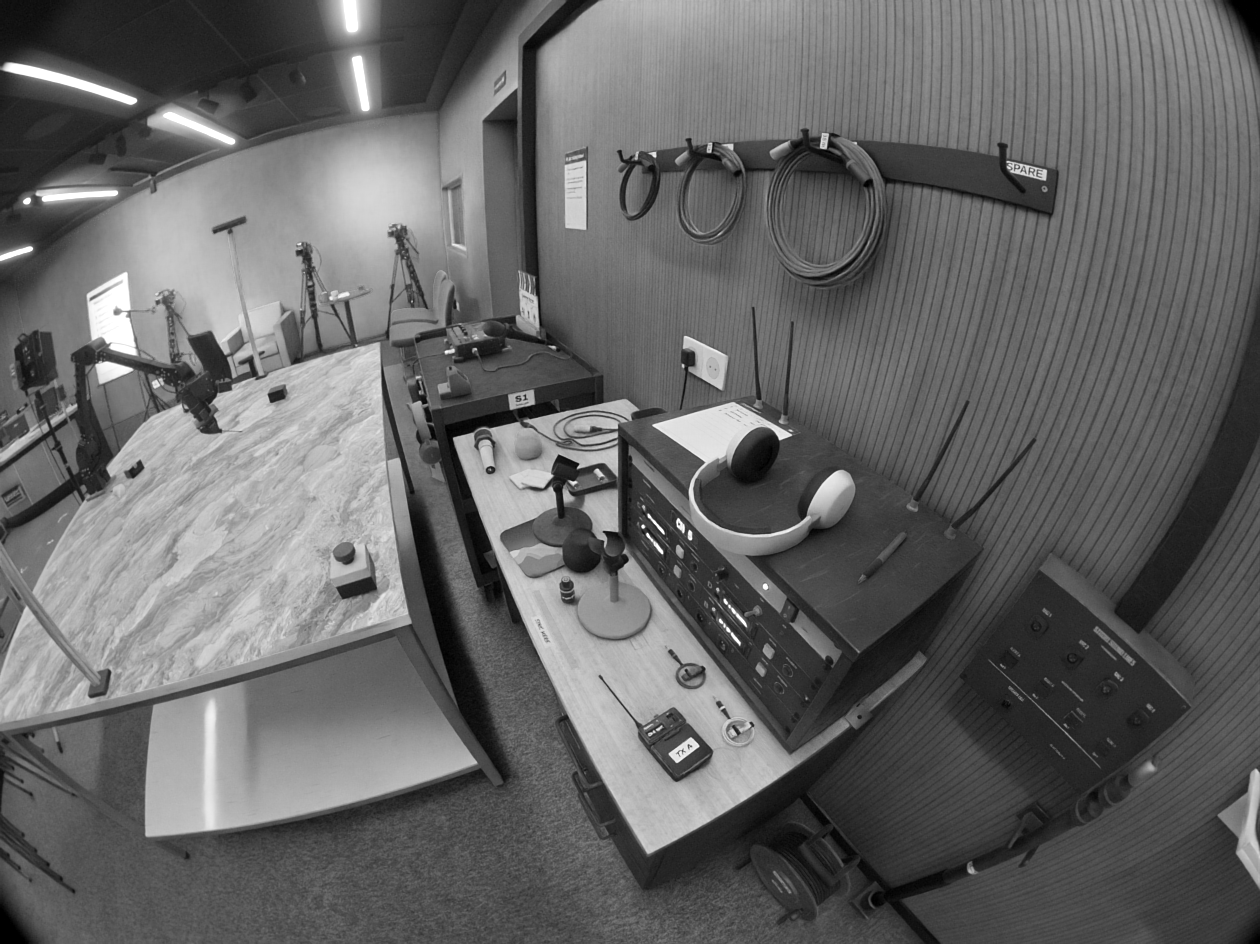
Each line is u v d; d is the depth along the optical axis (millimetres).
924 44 345
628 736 576
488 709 1372
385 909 770
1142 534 326
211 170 2760
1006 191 366
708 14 620
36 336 790
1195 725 226
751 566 547
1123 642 319
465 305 4299
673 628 736
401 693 1158
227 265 3502
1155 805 253
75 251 1949
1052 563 433
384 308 4897
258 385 1520
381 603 668
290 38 1192
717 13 601
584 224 1411
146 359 783
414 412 1281
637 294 1250
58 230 1475
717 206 850
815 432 817
